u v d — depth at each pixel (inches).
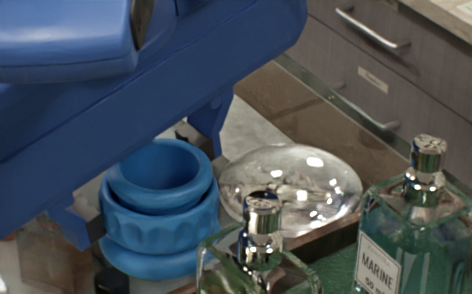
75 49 15.95
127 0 16.17
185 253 21.96
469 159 65.88
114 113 20.16
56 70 16.16
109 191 21.94
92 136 20.06
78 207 21.87
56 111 19.38
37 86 18.68
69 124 19.58
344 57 72.80
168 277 21.92
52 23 16.07
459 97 65.01
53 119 19.42
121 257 21.97
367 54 70.86
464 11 61.28
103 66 16.12
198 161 22.08
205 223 21.89
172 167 22.80
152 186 23.06
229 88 22.37
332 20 72.69
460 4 61.95
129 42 16.09
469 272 22.24
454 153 66.80
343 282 21.90
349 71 72.81
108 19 16.01
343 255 22.53
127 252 21.96
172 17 19.60
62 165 19.91
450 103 65.79
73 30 15.99
